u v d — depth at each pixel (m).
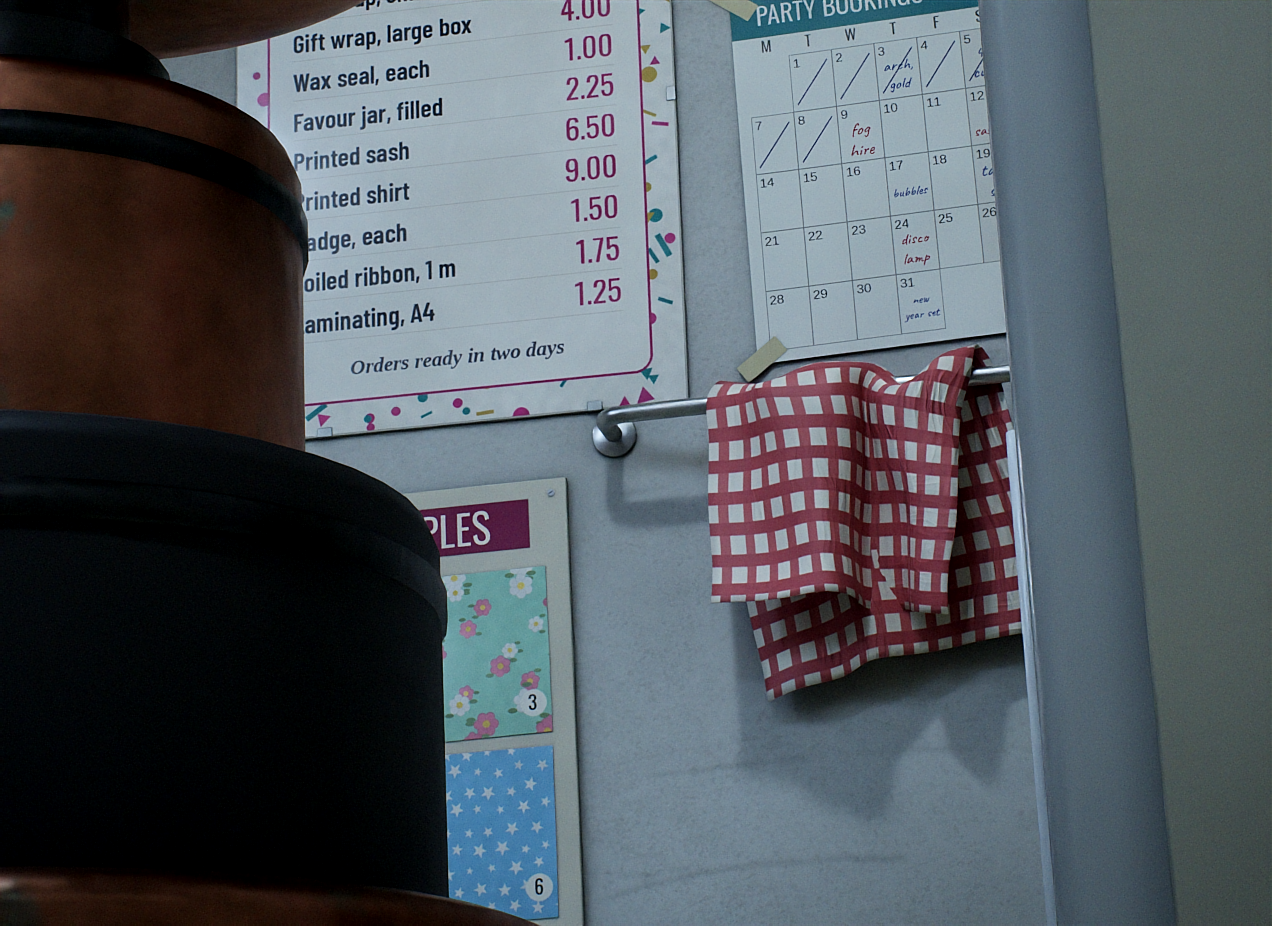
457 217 3.187
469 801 2.999
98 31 1.159
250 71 3.278
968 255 3.080
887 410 2.950
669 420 3.087
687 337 3.109
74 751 0.977
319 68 3.265
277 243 1.146
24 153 1.080
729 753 2.977
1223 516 1.125
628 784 2.986
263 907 0.942
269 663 1.020
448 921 0.988
